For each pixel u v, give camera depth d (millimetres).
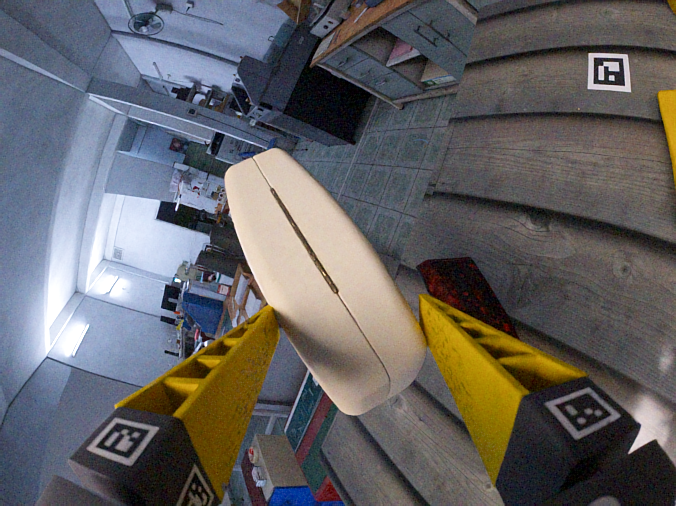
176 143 8630
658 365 165
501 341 83
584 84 288
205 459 58
